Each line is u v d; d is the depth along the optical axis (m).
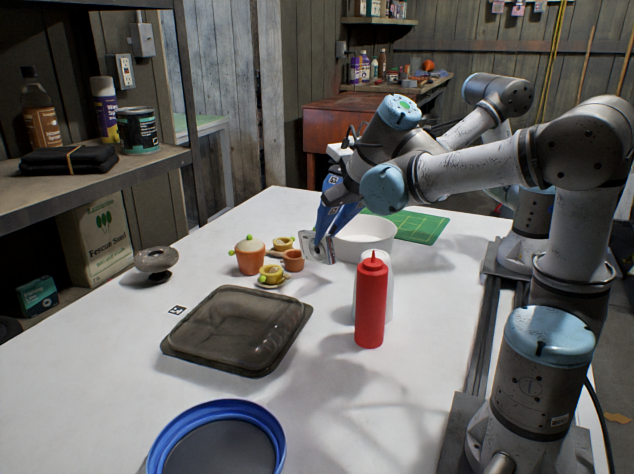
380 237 1.251
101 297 0.993
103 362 0.798
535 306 0.526
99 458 0.619
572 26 3.875
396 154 0.654
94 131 1.503
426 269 1.107
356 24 3.329
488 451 0.537
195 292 1.011
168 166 1.288
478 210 3.490
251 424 0.668
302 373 0.772
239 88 2.750
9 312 1.318
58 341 0.852
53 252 1.445
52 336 0.866
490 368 0.783
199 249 1.209
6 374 0.771
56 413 0.692
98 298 0.989
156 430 0.662
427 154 0.549
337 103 2.727
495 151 0.476
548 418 0.489
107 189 1.106
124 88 1.527
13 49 1.231
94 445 0.639
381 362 0.797
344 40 3.339
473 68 4.312
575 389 0.476
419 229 1.321
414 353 0.819
